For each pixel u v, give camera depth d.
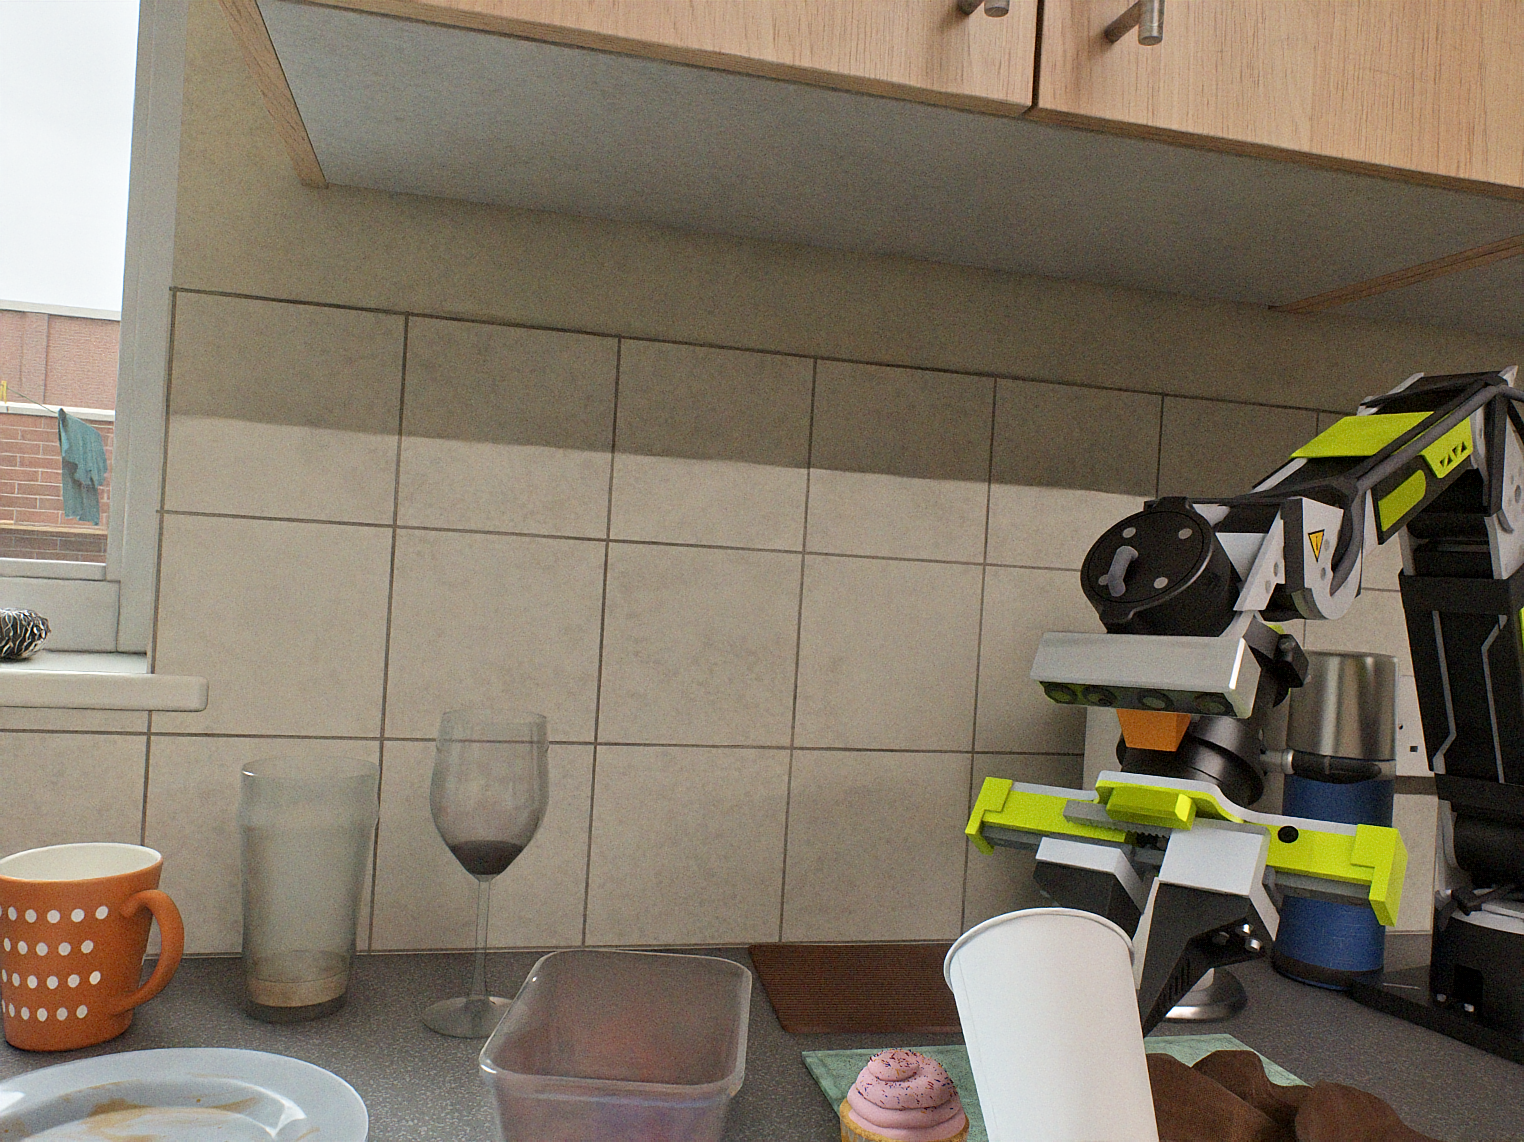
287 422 0.825
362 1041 0.697
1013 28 0.611
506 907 0.868
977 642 0.954
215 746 0.818
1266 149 0.654
